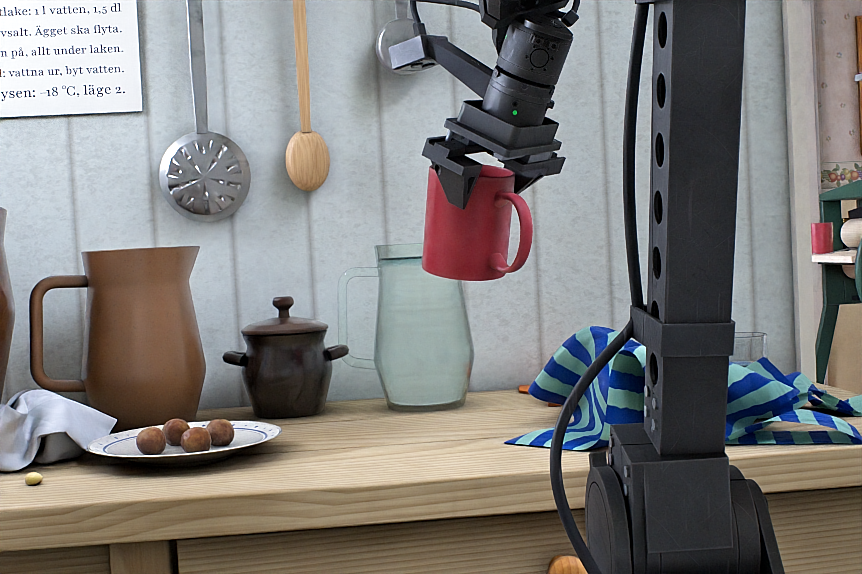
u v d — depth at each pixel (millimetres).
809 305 1406
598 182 1387
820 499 927
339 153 1353
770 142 1408
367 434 1099
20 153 1314
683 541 522
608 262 1393
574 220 1386
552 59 932
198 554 875
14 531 841
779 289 1417
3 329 1135
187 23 1328
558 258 1386
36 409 1018
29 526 842
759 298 1415
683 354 509
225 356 1250
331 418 1217
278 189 1347
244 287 1348
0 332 1130
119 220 1329
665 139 488
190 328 1207
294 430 1147
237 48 1336
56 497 874
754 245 1411
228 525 858
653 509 522
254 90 1340
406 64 1020
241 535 879
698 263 499
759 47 1402
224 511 857
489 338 1381
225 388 1350
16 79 1306
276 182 1347
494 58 1368
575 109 1381
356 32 1349
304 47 1313
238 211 1343
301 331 1224
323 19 1345
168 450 1022
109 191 1327
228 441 1027
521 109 949
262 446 1061
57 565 884
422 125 1362
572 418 1131
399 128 1359
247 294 1348
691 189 489
